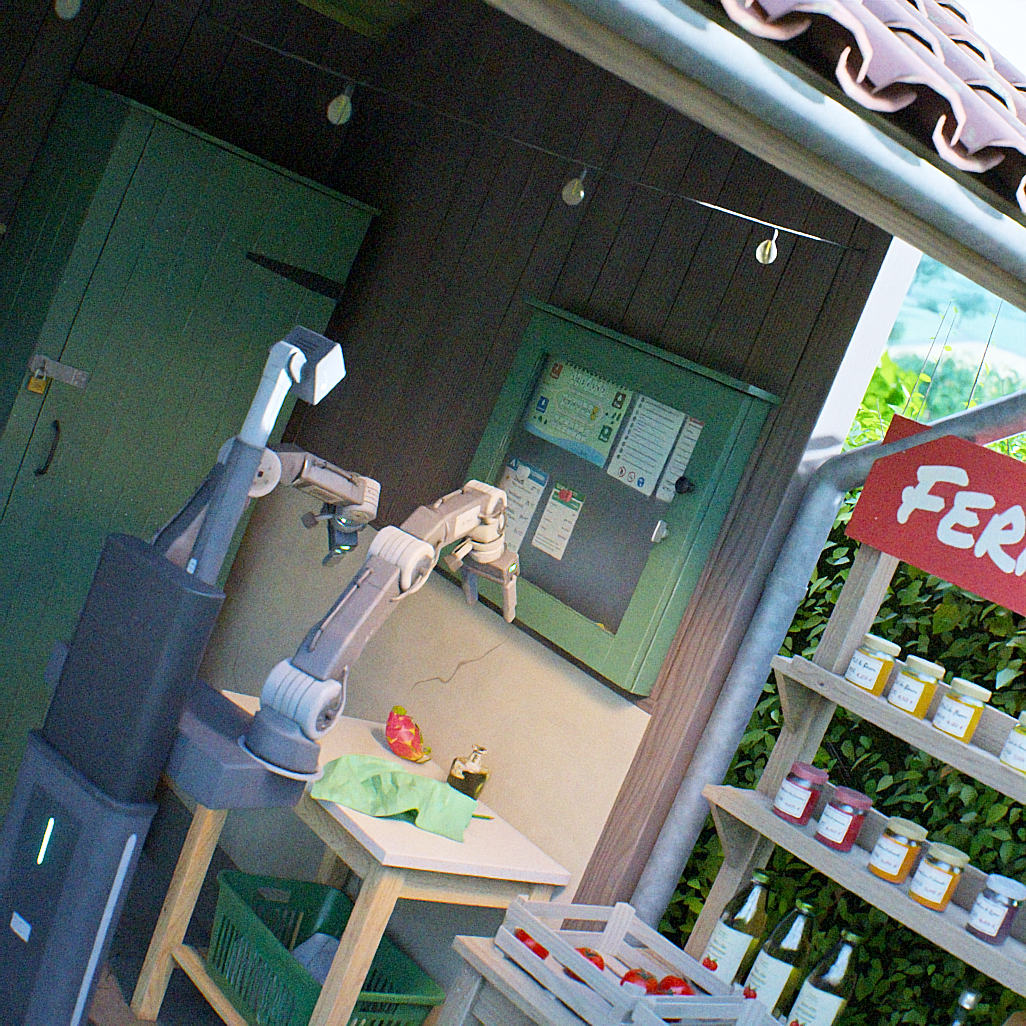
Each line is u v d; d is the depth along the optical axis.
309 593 3.986
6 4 3.829
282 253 3.989
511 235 3.881
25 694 3.745
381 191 4.349
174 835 4.086
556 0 1.806
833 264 3.153
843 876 2.544
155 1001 3.229
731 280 3.336
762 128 2.057
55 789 2.296
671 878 2.972
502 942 2.533
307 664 2.439
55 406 3.663
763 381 3.177
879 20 2.388
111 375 3.746
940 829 3.088
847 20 1.942
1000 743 2.654
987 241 2.330
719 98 1.996
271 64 4.390
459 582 3.598
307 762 2.407
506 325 3.782
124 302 3.730
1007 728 2.655
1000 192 2.421
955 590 3.103
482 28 4.276
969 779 3.068
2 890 2.306
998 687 2.879
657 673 3.101
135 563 2.335
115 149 3.628
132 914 3.739
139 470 3.849
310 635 2.463
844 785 3.235
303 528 4.094
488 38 4.240
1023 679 3.093
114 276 3.698
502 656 3.426
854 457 2.985
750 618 3.060
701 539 3.095
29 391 3.609
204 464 3.968
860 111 2.105
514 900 2.550
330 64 4.503
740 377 3.229
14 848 2.310
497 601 3.377
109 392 3.752
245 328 3.966
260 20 4.327
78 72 4.010
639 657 3.065
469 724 3.427
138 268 3.736
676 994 2.511
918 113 2.174
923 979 3.006
